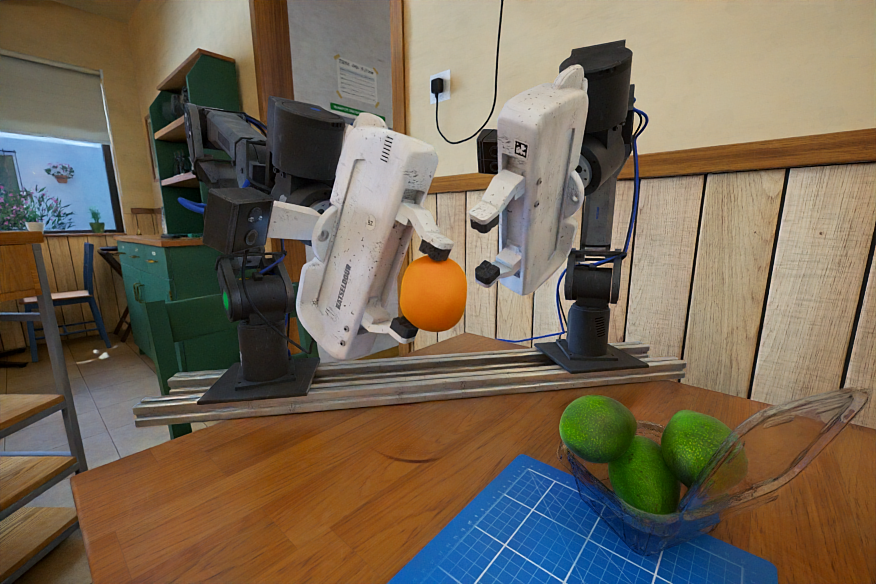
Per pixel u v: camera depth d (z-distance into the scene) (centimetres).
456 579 27.6
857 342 65.0
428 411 52.6
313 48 205.4
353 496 36.4
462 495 36.4
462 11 106.6
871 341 63.9
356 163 29.5
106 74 323.4
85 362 272.9
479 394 56.7
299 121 30.4
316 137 31.3
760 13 66.8
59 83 302.5
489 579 27.6
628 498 31.1
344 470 40.2
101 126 323.8
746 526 32.6
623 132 39.5
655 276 84.1
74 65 304.8
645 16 78.1
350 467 40.7
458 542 30.7
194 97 187.8
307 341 97.6
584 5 85.5
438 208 123.5
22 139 653.7
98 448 168.4
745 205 72.1
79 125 313.6
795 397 71.5
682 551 29.8
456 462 41.4
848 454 42.6
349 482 38.3
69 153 698.9
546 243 36.3
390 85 247.9
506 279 39.5
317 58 207.9
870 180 61.3
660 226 82.0
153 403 49.0
